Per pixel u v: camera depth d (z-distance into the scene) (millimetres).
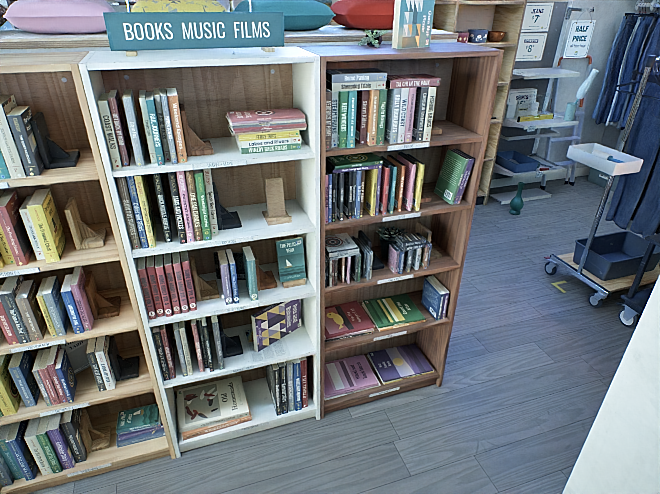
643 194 2941
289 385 2042
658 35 3920
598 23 4264
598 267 2980
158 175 1431
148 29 1325
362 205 1708
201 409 2053
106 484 1890
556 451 2049
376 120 1561
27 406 1682
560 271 3370
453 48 1594
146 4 1549
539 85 4352
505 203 4427
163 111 1324
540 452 2044
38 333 1532
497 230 3936
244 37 1422
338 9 1870
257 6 1643
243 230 1634
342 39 1658
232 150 1534
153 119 1326
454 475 1942
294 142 1537
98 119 1265
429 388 2365
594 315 2916
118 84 1479
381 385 2274
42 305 1491
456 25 3806
